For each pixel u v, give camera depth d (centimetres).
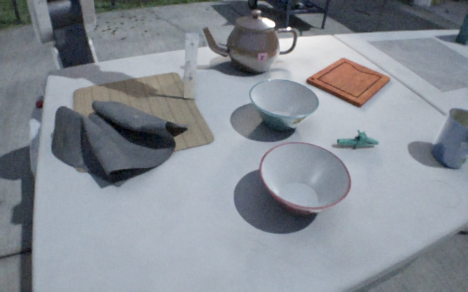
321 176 50.7
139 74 77.5
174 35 284.0
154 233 44.0
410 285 115.9
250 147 59.4
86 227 43.6
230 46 77.4
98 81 74.0
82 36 100.9
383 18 379.8
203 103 69.3
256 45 74.7
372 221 48.0
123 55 248.4
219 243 43.6
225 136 61.3
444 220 48.6
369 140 60.1
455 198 52.5
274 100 67.2
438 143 59.1
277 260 42.1
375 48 101.9
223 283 39.1
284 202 42.1
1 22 306.0
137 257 40.9
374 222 47.8
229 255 42.3
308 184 51.9
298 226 46.6
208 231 45.0
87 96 68.4
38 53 247.4
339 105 72.6
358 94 75.2
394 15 397.6
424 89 82.9
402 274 119.7
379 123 68.4
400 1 467.3
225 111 67.6
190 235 44.2
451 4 514.8
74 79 74.3
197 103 69.2
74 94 68.7
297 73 83.0
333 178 48.9
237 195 50.4
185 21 313.4
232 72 80.9
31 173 146.7
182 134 60.4
